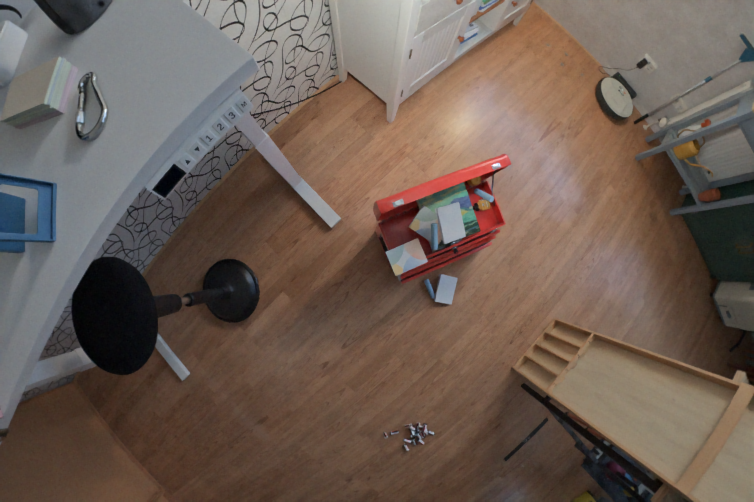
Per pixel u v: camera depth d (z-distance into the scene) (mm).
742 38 557
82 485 889
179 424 1291
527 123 1355
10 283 210
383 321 1315
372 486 1276
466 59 1371
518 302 1316
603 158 1347
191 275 1326
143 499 1121
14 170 216
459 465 1280
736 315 1103
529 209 1335
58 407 1086
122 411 1291
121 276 522
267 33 807
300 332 1314
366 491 1275
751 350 1281
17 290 210
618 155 1349
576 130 1354
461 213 1007
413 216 1094
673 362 594
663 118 1161
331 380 1304
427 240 1090
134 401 1295
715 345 1290
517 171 1343
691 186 1089
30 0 237
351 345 1311
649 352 700
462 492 1271
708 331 1296
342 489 1276
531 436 1283
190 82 218
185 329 1314
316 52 1087
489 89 1363
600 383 829
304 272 1325
